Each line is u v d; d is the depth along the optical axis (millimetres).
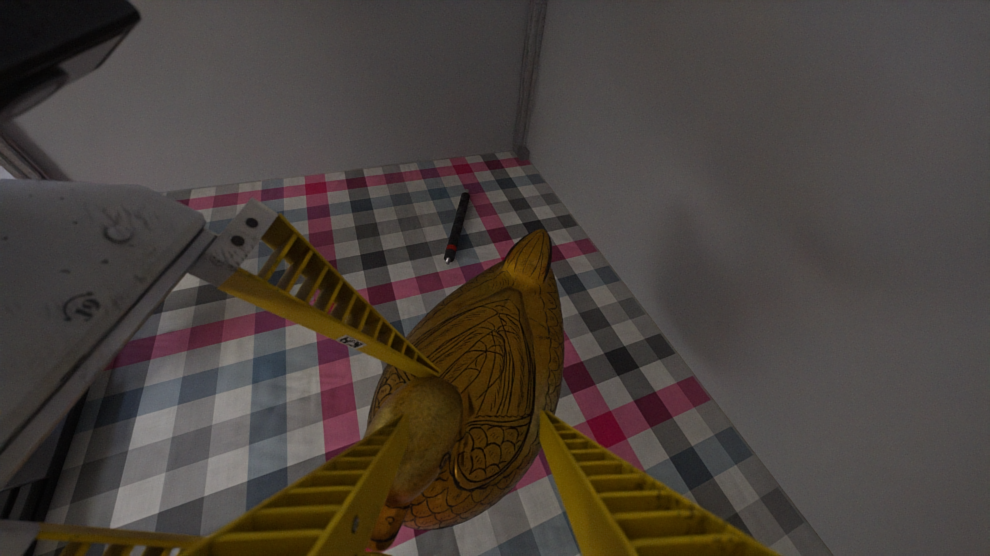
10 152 617
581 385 585
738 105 445
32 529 91
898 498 384
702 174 514
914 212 322
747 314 499
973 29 270
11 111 74
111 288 108
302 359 563
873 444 394
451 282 698
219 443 474
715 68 461
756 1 400
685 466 518
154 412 491
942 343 325
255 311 610
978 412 314
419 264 720
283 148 808
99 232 110
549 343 293
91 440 461
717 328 552
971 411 317
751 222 464
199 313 597
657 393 590
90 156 686
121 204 117
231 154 776
